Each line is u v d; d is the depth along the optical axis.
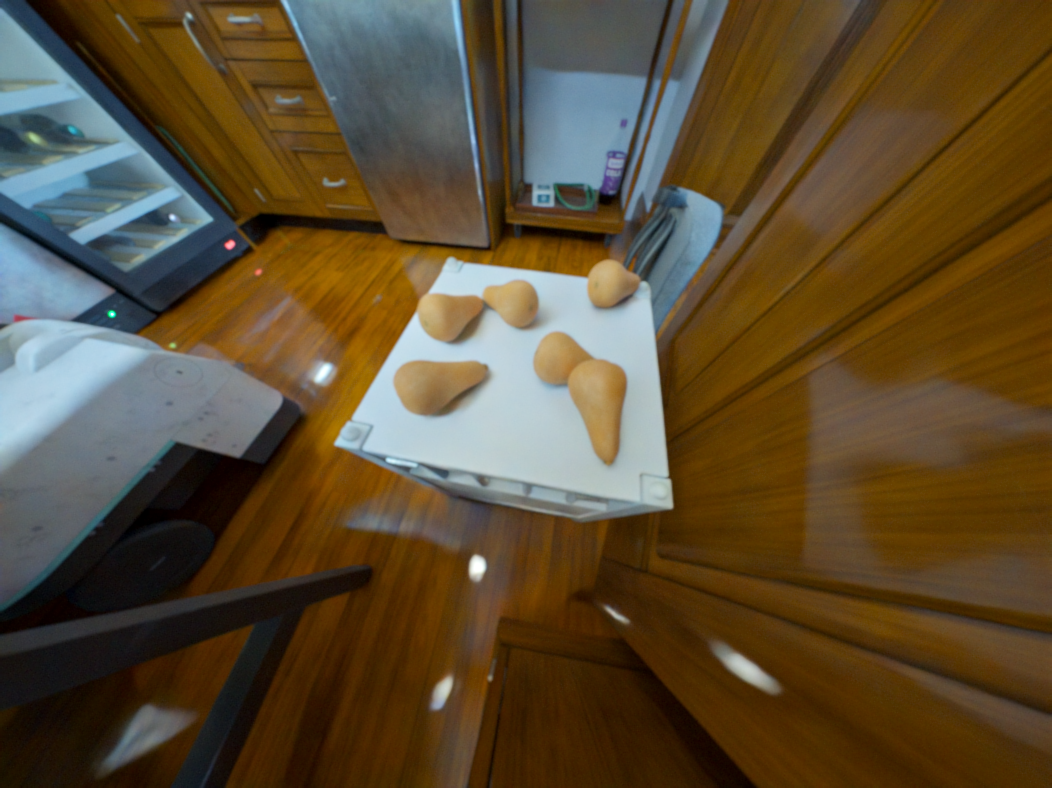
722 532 0.250
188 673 0.474
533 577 0.573
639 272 0.669
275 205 1.194
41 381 0.368
